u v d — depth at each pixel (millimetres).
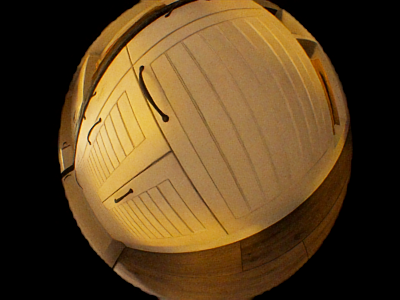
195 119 246
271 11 200
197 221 304
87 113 284
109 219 413
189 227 316
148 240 376
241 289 137
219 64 216
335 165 261
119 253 477
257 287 110
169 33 204
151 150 273
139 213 333
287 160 240
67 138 540
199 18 187
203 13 179
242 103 229
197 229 313
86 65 444
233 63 212
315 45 136
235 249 359
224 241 407
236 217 288
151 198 309
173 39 208
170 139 261
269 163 247
